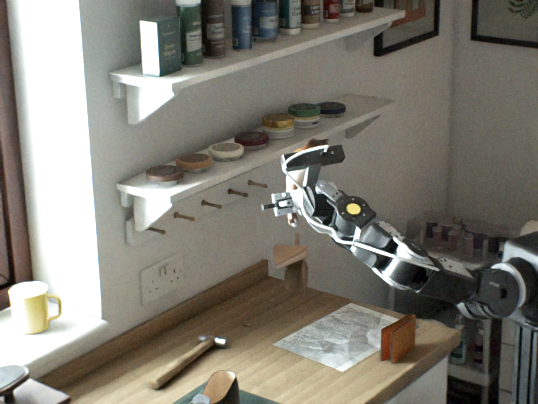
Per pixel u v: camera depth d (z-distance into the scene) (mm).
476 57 3728
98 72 2513
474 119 3796
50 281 2745
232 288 3028
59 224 2667
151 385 2576
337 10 2982
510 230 3779
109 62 2534
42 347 2544
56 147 2597
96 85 2516
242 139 2831
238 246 3041
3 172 2646
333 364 2673
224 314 2928
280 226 3178
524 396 2531
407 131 3636
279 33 2883
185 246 2865
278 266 2716
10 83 2606
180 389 2578
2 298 2711
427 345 2756
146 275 2755
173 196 2542
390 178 3608
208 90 2821
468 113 3802
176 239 2832
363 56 3348
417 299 3908
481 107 3768
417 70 3612
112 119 2575
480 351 3558
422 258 2228
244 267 3081
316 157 2317
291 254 2753
